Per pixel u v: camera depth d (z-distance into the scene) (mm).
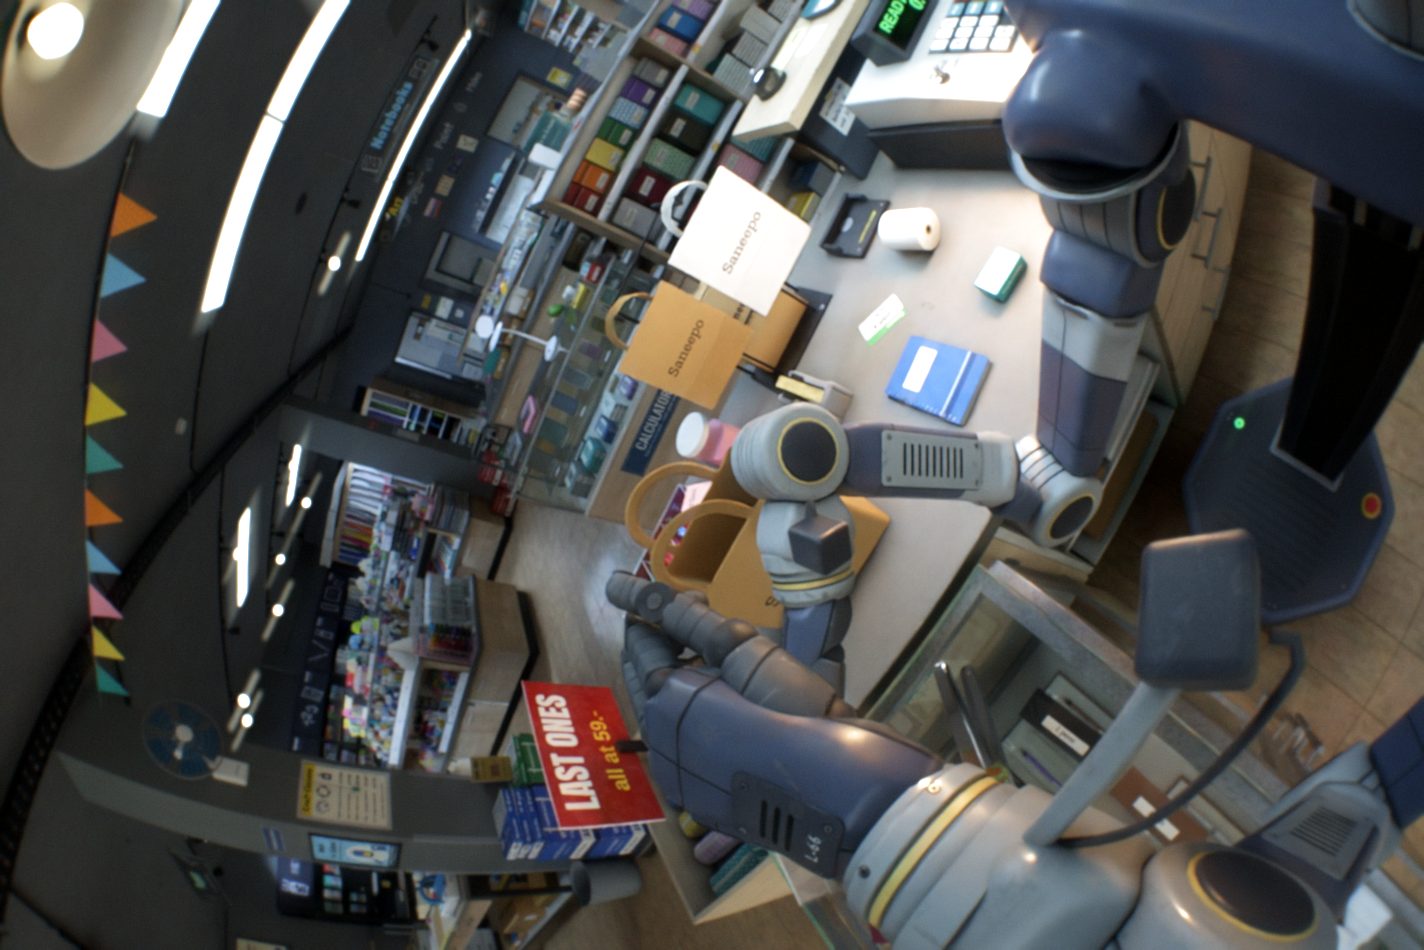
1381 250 144
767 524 353
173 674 2177
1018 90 220
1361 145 62
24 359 629
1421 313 128
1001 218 643
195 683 2621
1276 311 746
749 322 950
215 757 1342
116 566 1439
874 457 343
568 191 1985
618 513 2585
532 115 10368
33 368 686
